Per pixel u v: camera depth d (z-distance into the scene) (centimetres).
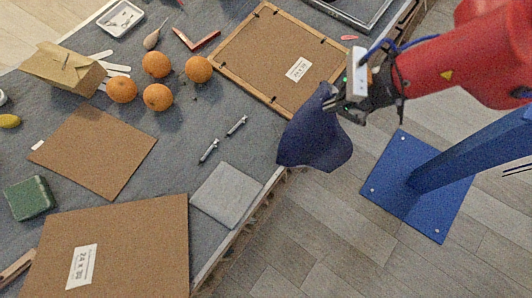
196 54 84.0
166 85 80.6
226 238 66.5
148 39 82.5
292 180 146.1
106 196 69.9
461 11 51.2
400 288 143.5
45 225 66.4
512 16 36.5
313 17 87.8
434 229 151.3
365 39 84.7
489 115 173.9
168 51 84.5
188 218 68.2
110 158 73.2
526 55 38.0
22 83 81.1
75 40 86.0
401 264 147.0
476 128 171.3
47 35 198.1
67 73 73.9
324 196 159.0
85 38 86.2
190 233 67.0
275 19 86.1
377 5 88.9
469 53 38.3
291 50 82.3
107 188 70.6
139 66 82.8
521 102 47.2
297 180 162.3
